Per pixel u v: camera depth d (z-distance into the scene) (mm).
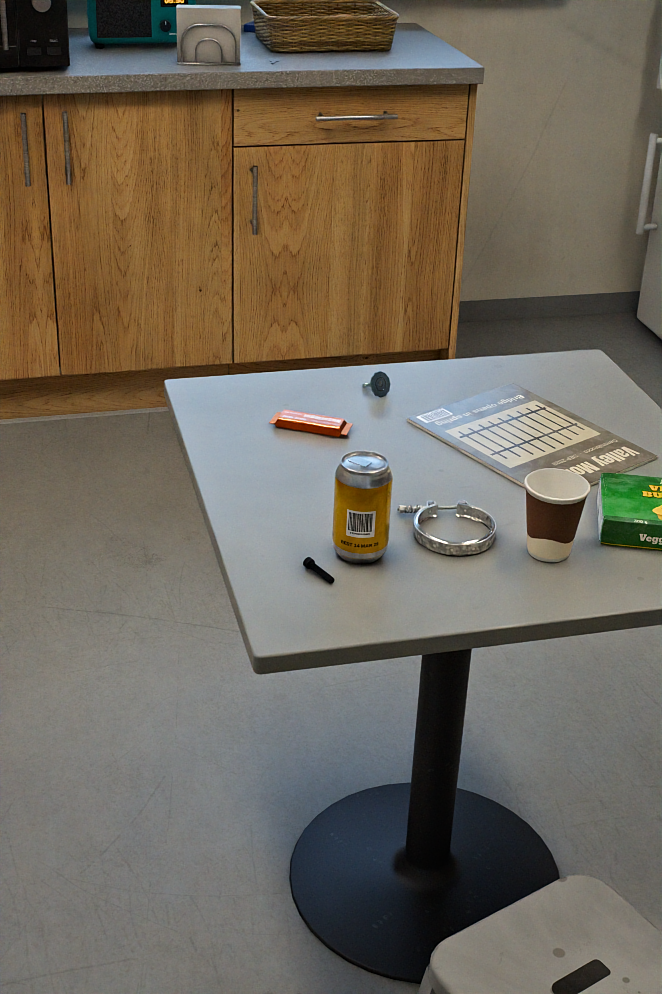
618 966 1400
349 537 1554
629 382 2047
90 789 2303
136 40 3248
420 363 2080
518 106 3874
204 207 3257
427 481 1756
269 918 2068
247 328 3443
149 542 3002
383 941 2020
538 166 3982
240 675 2596
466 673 1927
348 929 2039
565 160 3993
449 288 3526
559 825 2267
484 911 2074
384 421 1902
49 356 3349
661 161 3893
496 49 3774
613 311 4288
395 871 2129
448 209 3415
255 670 1426
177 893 2105
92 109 3077
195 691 2548
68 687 2544
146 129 3130
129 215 3222
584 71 3869
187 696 2534
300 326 3476
